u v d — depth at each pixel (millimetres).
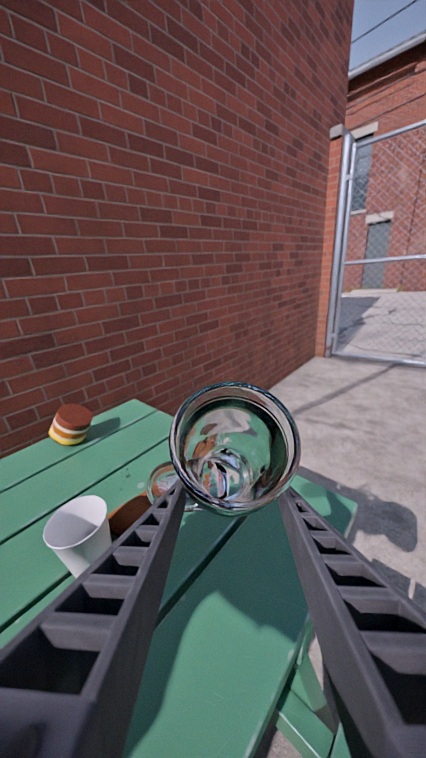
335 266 2734
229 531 416
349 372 2686
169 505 94
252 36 1442
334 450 1598
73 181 952
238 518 431
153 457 594
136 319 1264
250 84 1505
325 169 2425
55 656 50
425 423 1765
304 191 2217
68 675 50
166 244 1304
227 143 1467
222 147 1445
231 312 1805
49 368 1021
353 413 1963
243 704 242
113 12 933
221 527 415
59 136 893
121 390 1282
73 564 328
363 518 1160
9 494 525
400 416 1870
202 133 1328
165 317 1392
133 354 1292
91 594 60
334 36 2079
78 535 385
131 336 1263
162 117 1153
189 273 1454
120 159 1058
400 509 1184
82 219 1000
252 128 1592
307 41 1826
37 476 569
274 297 2199
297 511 88
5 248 849
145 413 794
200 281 1528
